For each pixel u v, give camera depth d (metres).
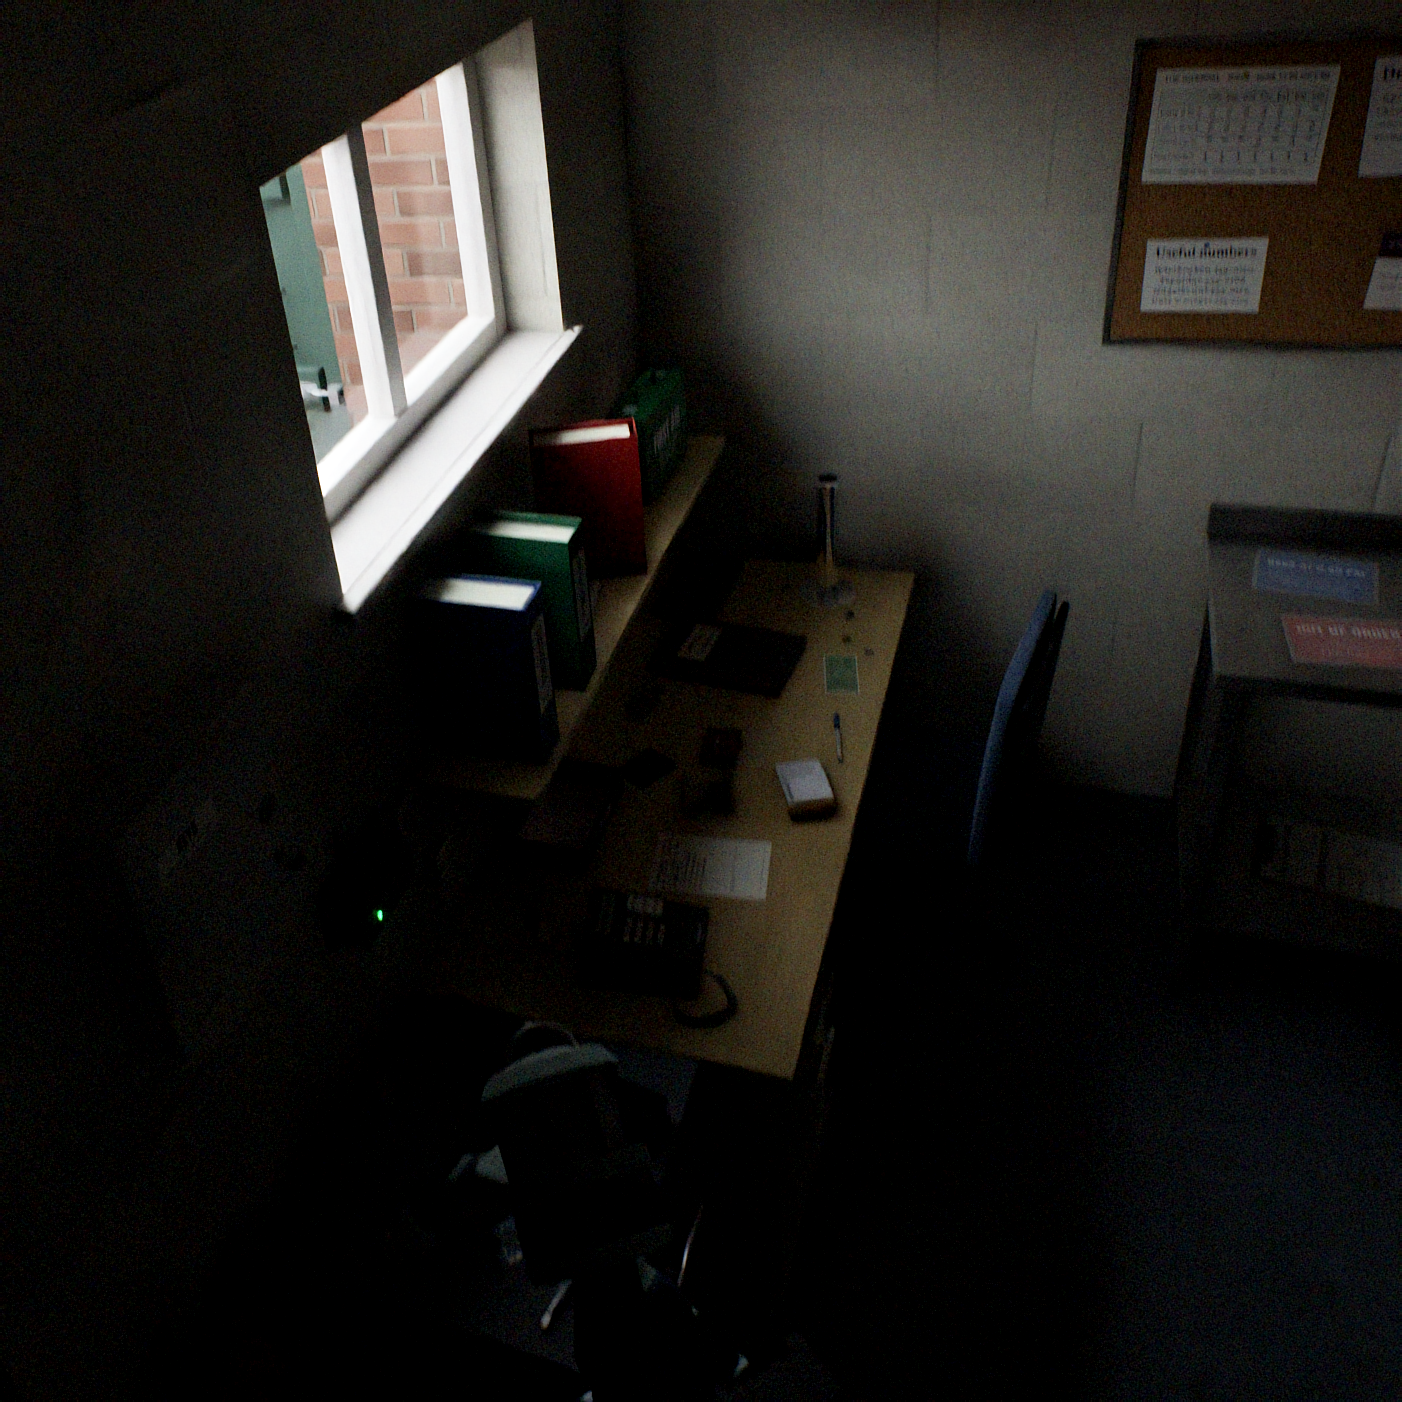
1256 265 2.686
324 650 1.982
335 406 3.770
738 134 2.946
